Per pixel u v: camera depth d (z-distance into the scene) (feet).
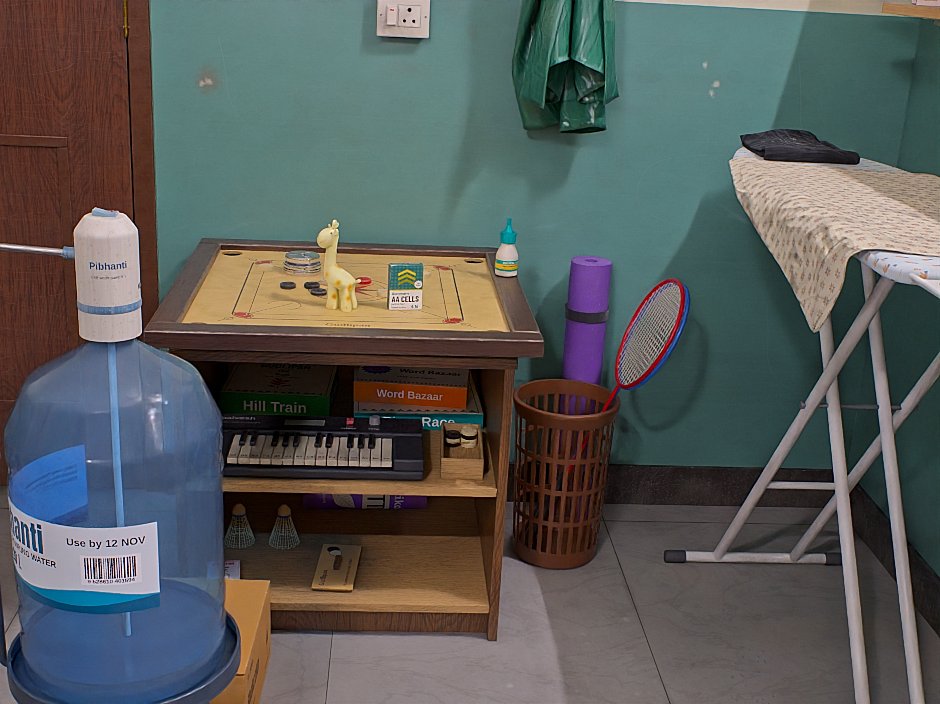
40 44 7.921
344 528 8.094
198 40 7.979
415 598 7.262
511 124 8.283
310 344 6.381
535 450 7.928
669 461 9.194
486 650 7.198
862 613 7.840
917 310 8.140
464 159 8.344
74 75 7.999
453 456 7.353
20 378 8.667
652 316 8.802
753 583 8.154
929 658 7.356
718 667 7.148
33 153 8.150
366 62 8.090
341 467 6.977
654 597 7.906
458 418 7.767
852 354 8.994
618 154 8.395
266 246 8.228
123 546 4.584
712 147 8.418
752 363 8.970
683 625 7.586
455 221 8.484
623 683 6.939
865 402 8.980
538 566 8.212
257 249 8.230
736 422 9.120
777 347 8.940
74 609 4.656
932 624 7.691
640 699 6.795
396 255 8.312
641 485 9.204
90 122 8.106
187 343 6.330
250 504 8.367
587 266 8.254
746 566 8.383
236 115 8.154
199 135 8.183
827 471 9.258
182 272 7.426
